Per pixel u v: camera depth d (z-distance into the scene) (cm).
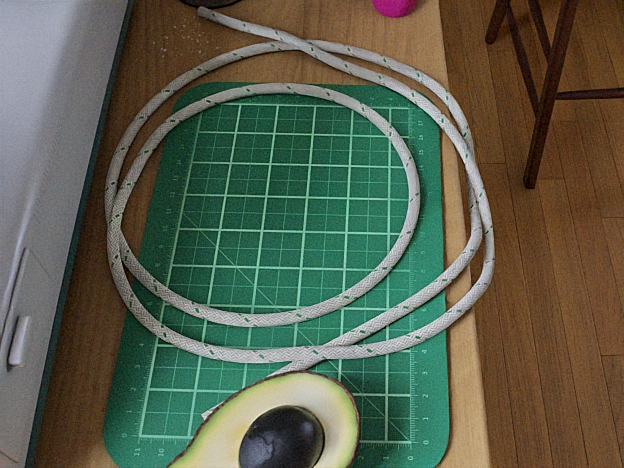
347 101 47.6
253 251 41.9
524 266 132.1
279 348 38.8
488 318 126.2
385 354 38.9
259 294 40.5
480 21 166.8
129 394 37.0
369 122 47.5
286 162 45.5
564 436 115.6
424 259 42.2
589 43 164.6
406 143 46.7
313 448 32.0
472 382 38.6
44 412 36.6
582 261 133.3
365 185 44.8
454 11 168.2
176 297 39.3
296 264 41.6
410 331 39.7
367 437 36.5
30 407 33.9
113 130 46.7
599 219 138.5
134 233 42.6
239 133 46.6
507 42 163.4
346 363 38.5
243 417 33.5
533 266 132.2
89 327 39.3
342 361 38.6
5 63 39.3
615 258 134.0
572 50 163.1
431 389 38.0
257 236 42.5
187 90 48.8
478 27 165.6
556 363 122.3
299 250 42.1
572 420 117.0
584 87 157.0
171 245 41.9
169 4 53.4
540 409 117.8
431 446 36.4
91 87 43.0
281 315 39.1
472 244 42.7
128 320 39.2
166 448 35.6
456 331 40.2
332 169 45.3
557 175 143.7
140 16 52.6
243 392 34.1
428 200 44.4
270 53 51.0
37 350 34.6
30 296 34.0
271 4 53.8
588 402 118.8
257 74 49.9
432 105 47.5
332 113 47.8
